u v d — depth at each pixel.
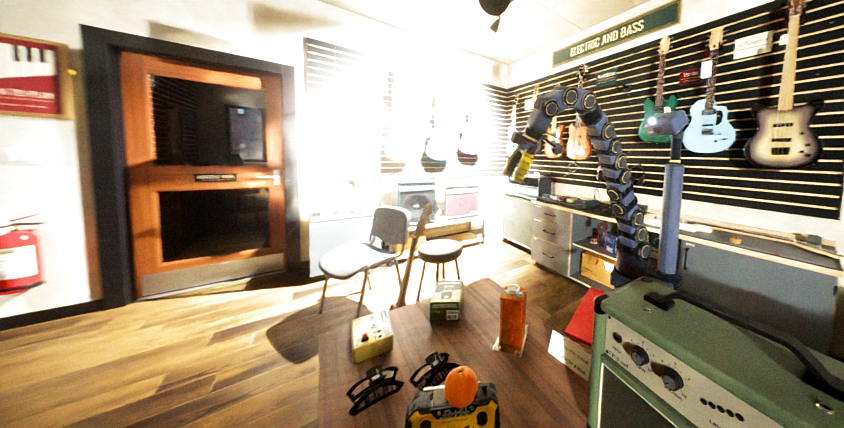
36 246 1.637
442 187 3.246
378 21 2.890
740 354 0.315
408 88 3.138
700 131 1.954
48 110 1.679
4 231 1.621
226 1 2.148
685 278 1.670
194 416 1.152
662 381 0.354
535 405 0.521
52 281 1.738
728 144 1.821
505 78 4.122
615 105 2.636
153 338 1.611
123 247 1.907
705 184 2.031
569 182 3.138
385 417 0.488
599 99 2.785
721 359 0.306
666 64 2.245
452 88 3.517
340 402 0.514
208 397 1.242
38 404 1.183
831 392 0.259
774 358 0.310
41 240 1.702
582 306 0.920
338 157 2.552
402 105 2.986
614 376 0.414
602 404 0.435
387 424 0.475
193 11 2.040
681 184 0.755
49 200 1.710
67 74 1.708
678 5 2.167
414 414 0.411
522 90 3.832
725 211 1.948
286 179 2.463
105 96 1.803
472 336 0.715
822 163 1.557
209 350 1.530
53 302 1.747
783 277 1.316
